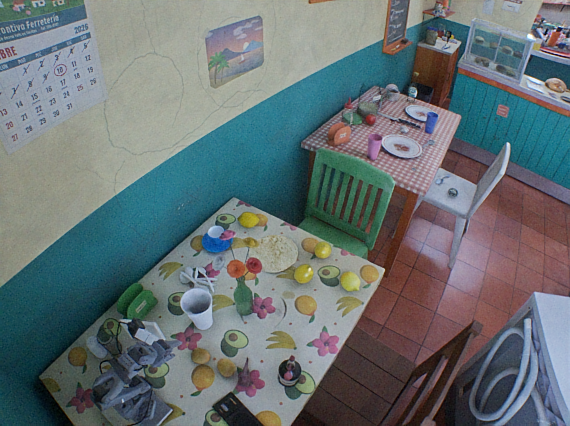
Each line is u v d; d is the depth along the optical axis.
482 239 2.273
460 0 3.254
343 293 1.101
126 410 0.711
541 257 2.120
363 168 1.509
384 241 2.269
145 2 0.718
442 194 1.979
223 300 1.077
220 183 1.357
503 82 2.424
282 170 1.770
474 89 2.652
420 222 2.405
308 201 1.781
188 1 0.830
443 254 2.176
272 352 0.947
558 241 2.236
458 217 1.892
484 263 2.106
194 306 1.001
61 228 0.791
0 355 0.708
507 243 2.237
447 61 3.120
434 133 1.905
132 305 0.948
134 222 1.033
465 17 3.349
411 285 1.998
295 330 1.002
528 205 2.566
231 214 1.373
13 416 0.599
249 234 1.294
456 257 2.154
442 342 1.698
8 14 0.477
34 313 0.778
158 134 0.977
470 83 2.644
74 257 0.862
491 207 2.538
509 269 2.055
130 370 0.663
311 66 1.576
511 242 2.243
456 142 3.068
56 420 0.782
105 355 0.896
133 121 0.875
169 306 1.052
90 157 0.797
